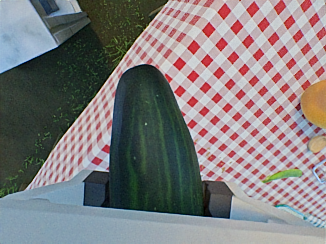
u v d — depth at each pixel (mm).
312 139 354
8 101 935
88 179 82
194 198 73
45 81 928
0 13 260
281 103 311
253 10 237
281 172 385
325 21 262
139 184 66
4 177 1116
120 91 79
